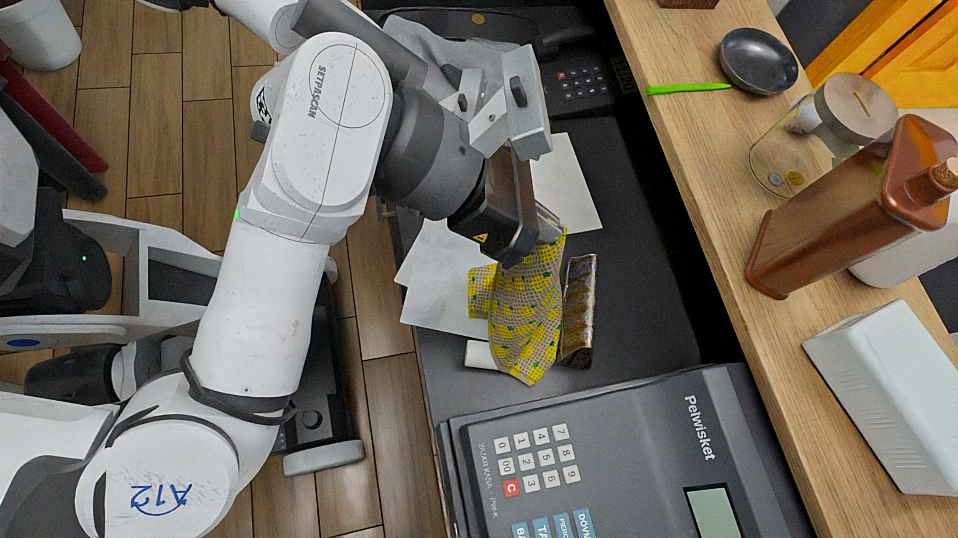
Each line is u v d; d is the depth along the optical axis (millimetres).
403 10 965
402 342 1490
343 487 1320
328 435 1166
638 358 773
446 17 979
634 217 871
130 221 679
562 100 917
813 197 522
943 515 503
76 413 296
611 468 545
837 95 525
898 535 488
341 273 1541
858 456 512
